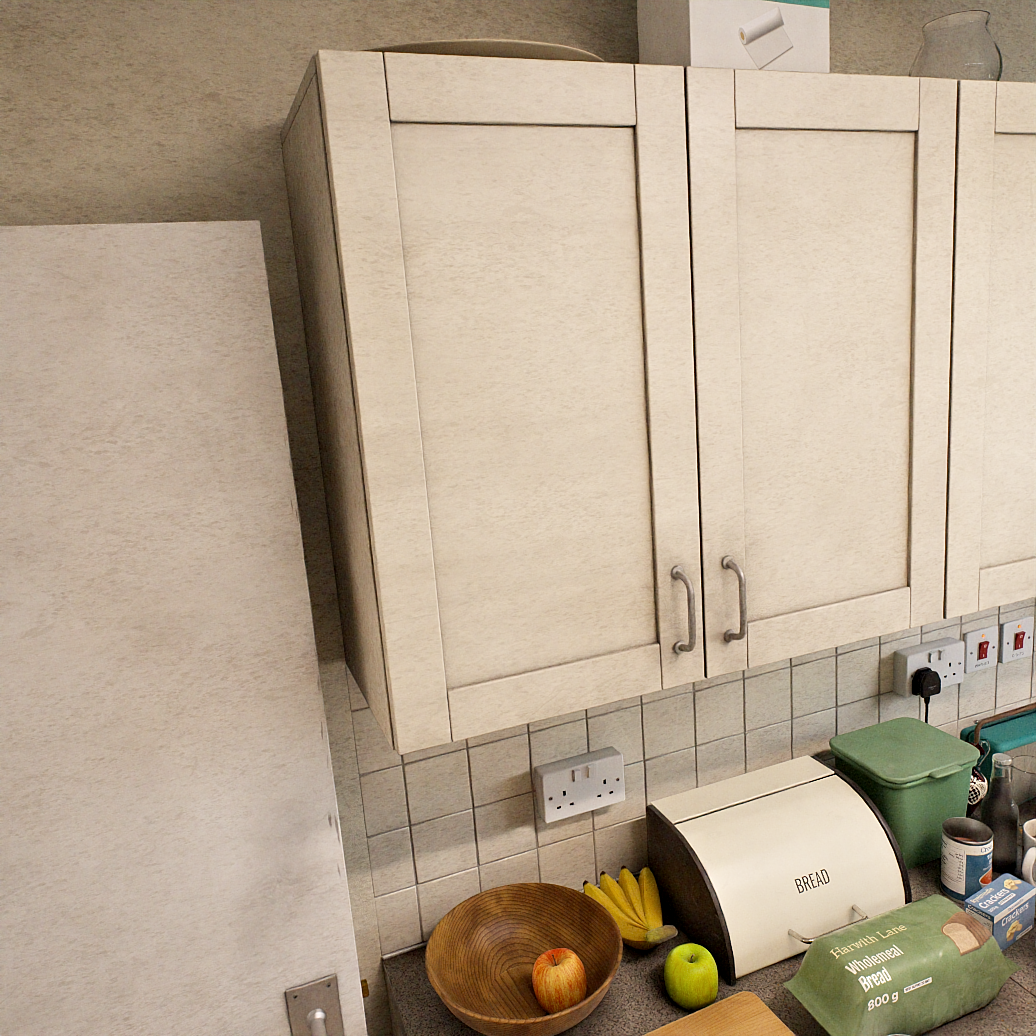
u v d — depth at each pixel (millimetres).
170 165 1039
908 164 1061
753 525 1063
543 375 927
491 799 1348
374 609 924
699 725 1477
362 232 825
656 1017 1168
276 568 987
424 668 923
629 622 1019
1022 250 1156
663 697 1439
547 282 911
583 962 1242
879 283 1075
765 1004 1176
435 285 867
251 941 1050
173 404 918
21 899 943
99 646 930
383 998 1334
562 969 1157
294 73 1073
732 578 1056
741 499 1041
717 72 937
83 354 879
